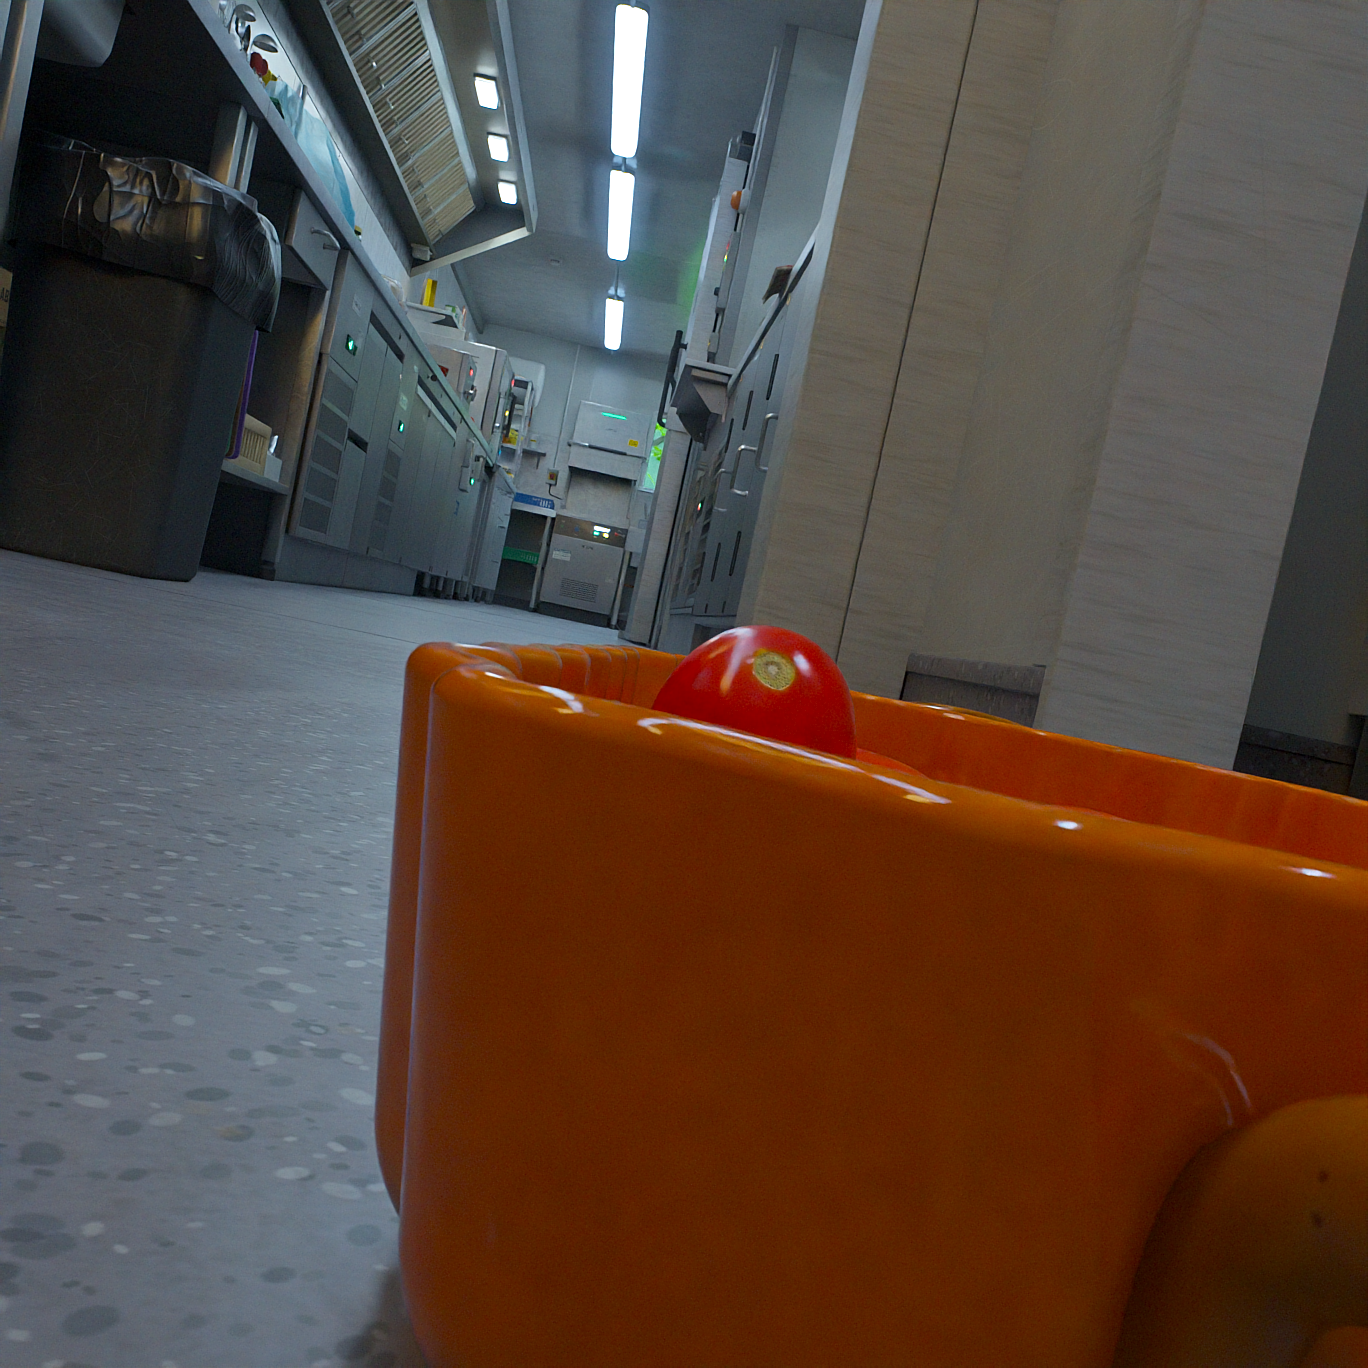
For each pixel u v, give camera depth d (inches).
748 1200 3.99
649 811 4.06
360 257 134.87
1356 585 34.64
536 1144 4.24
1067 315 26.88
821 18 197.48
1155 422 22.69
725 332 203.52
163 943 10.36
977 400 32.66
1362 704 33.30
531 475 475.64
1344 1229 3.02
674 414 215.55
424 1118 4.57
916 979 3.63
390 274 299.48
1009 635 26.37
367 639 60.90
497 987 4.23
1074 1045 3.60
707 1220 4.10
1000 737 17.06
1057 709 22.91
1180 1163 3.72
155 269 72.76
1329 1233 3.06
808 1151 3.83
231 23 167.07
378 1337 5.65
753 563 35.31
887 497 33.18
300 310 131.36
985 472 30.59
